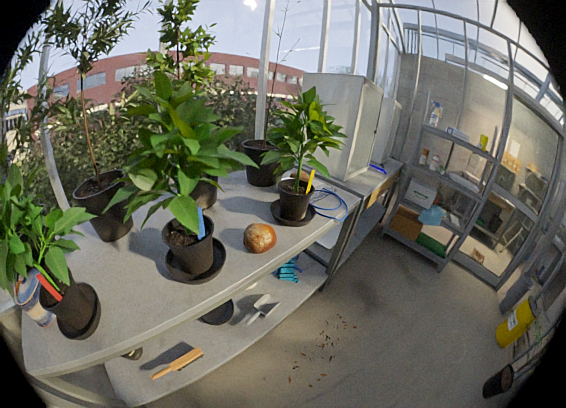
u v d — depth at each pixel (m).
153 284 0.369
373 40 1.354
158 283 0.375
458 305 1.005
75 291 0.201
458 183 1.124
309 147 0.500
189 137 0.267
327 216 0.687
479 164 1.931
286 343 0.922
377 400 0.547
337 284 1.330
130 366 0.465
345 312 1.116
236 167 0.334
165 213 0.621
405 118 2.807
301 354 0.862
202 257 0.393
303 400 0.611
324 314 1.106
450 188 2.535
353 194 0.940
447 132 1.102
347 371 0.750
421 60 2.034
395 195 2.885
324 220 0.674
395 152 3.219
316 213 0.711
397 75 2.531
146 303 0.320
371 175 1.181
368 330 0.981
